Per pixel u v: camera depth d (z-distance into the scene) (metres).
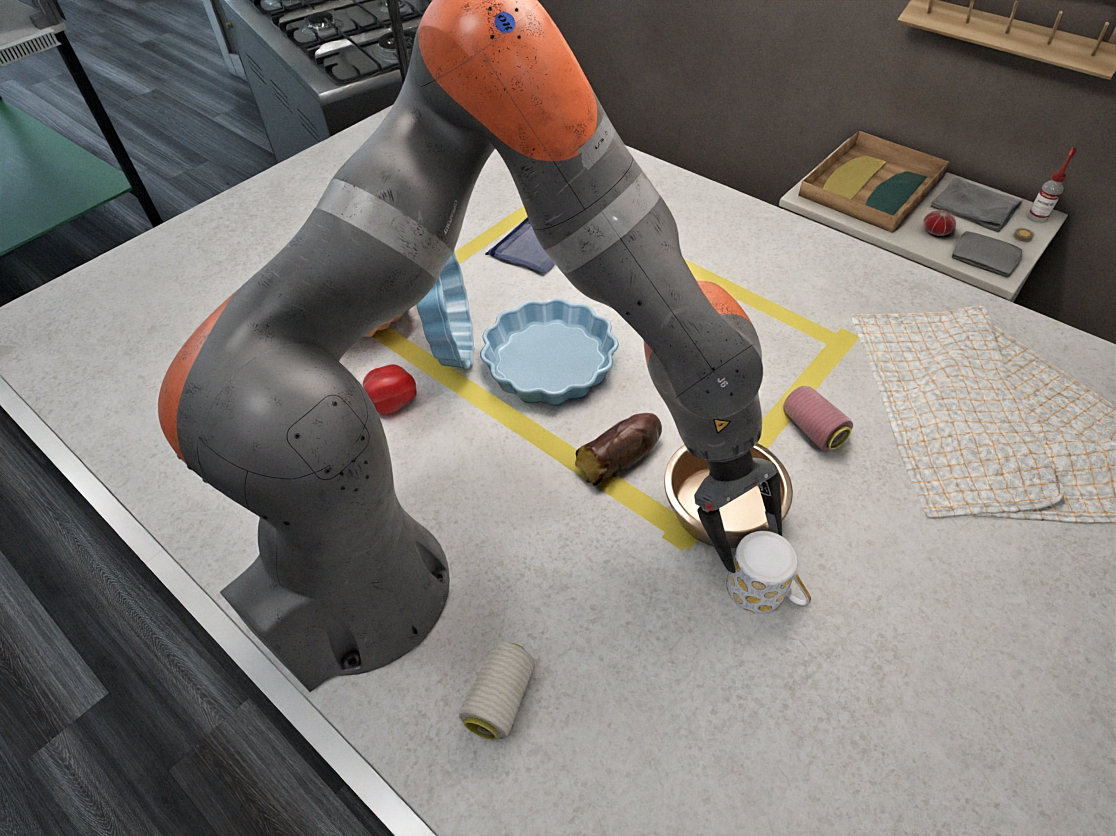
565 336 1.321
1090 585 0.994
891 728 0.880
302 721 0.903
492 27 0.637
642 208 0.752
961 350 1.250
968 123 1.748
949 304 1.364
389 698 0.916
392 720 0.899
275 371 0.668
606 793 0.841
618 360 1.288
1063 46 1.490
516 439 1.178
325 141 1.790
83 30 4.449
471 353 1.280
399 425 1.202
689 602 0.991
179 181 3.337
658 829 0.816
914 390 1.214
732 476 0.895
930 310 1.354
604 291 0.778
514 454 1.159
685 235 1.516
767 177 2.205
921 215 1.712
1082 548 1.031
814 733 0.879
